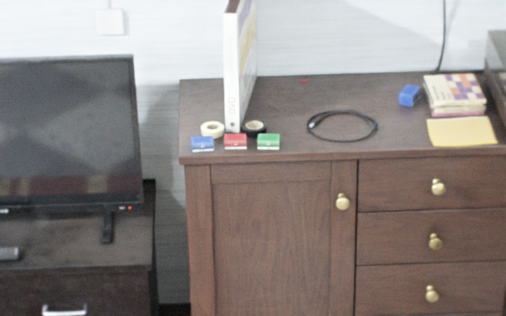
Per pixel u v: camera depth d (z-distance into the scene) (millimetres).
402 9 3537
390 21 3553
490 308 3519
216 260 3424
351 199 3340
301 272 3451
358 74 3603
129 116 3387
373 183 3319
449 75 3496
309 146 3280
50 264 3404
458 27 3568
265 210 3355
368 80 3572
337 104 3461
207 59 3590
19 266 3399
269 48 3580
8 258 3410
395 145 3276
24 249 3464
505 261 3448
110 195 3499
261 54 3588
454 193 3341
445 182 3325
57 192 3489
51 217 3591
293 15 3535
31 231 3535
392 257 3430
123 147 3430
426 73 3600
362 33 3567
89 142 3419
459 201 3354
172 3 3507
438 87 3440
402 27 3562
